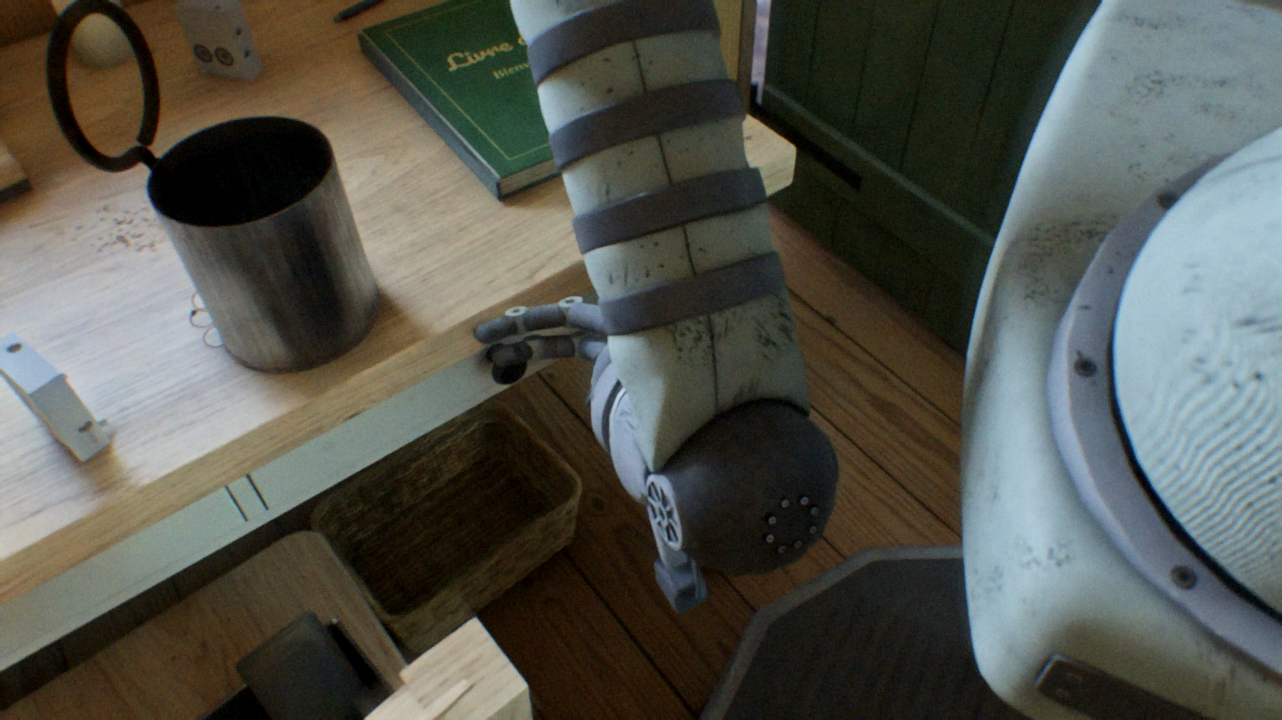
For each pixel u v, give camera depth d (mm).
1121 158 375
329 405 697
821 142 1726
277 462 754
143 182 855
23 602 681
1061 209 355
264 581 927
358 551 1452
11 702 1317
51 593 692
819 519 383
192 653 880
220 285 637
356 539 1437
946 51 1418
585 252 384
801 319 1773
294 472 772
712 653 1345
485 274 767
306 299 659
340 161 870
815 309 1790
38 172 868
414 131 899
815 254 1890
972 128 1442
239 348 691
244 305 649
